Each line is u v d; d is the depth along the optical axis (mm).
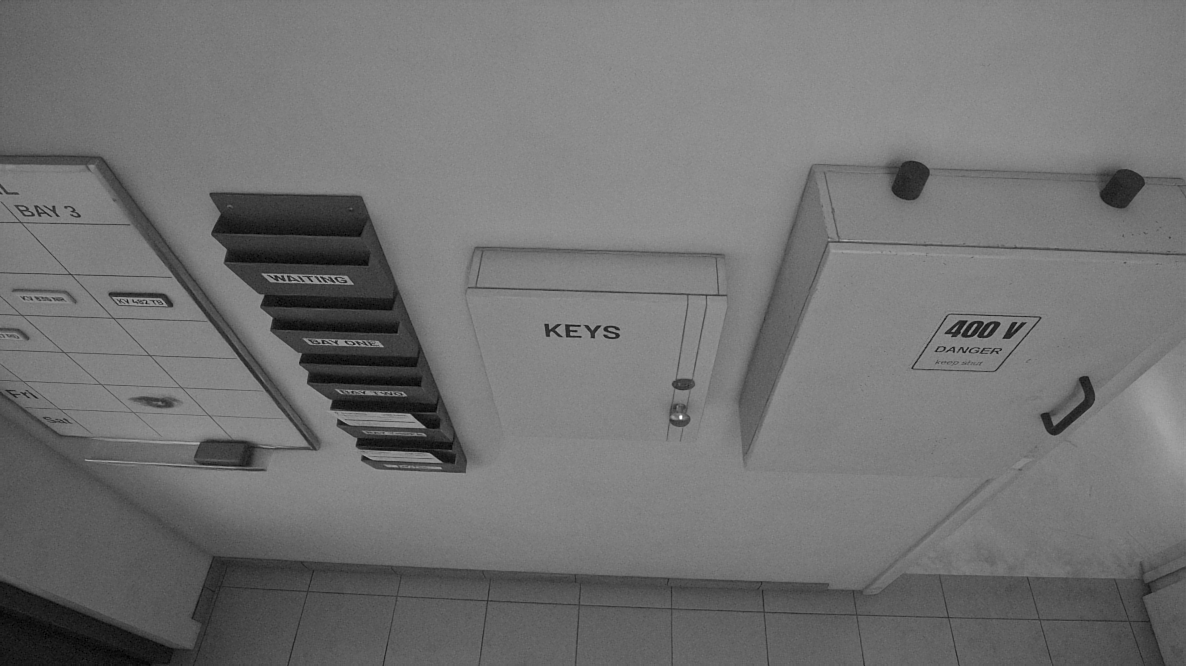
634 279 896
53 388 1290
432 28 670
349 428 1292
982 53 666
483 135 777
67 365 1215
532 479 1580
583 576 2192
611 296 880
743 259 931
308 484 1667
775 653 2121
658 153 788
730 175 810
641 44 676
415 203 869
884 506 1633
